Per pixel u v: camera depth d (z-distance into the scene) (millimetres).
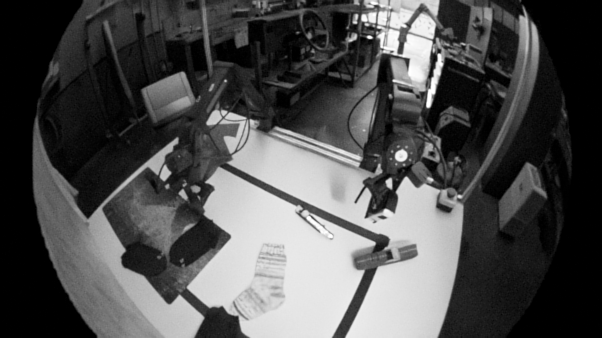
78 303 131
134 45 2011
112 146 2119
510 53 3168
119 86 1847
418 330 455
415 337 440
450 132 1628
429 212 761
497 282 1047
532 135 1119
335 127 2356
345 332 479
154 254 603
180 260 604
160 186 825
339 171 913
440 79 1784
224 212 759
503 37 3063
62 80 1187
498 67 2137
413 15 3079
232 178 875
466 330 849
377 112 715
